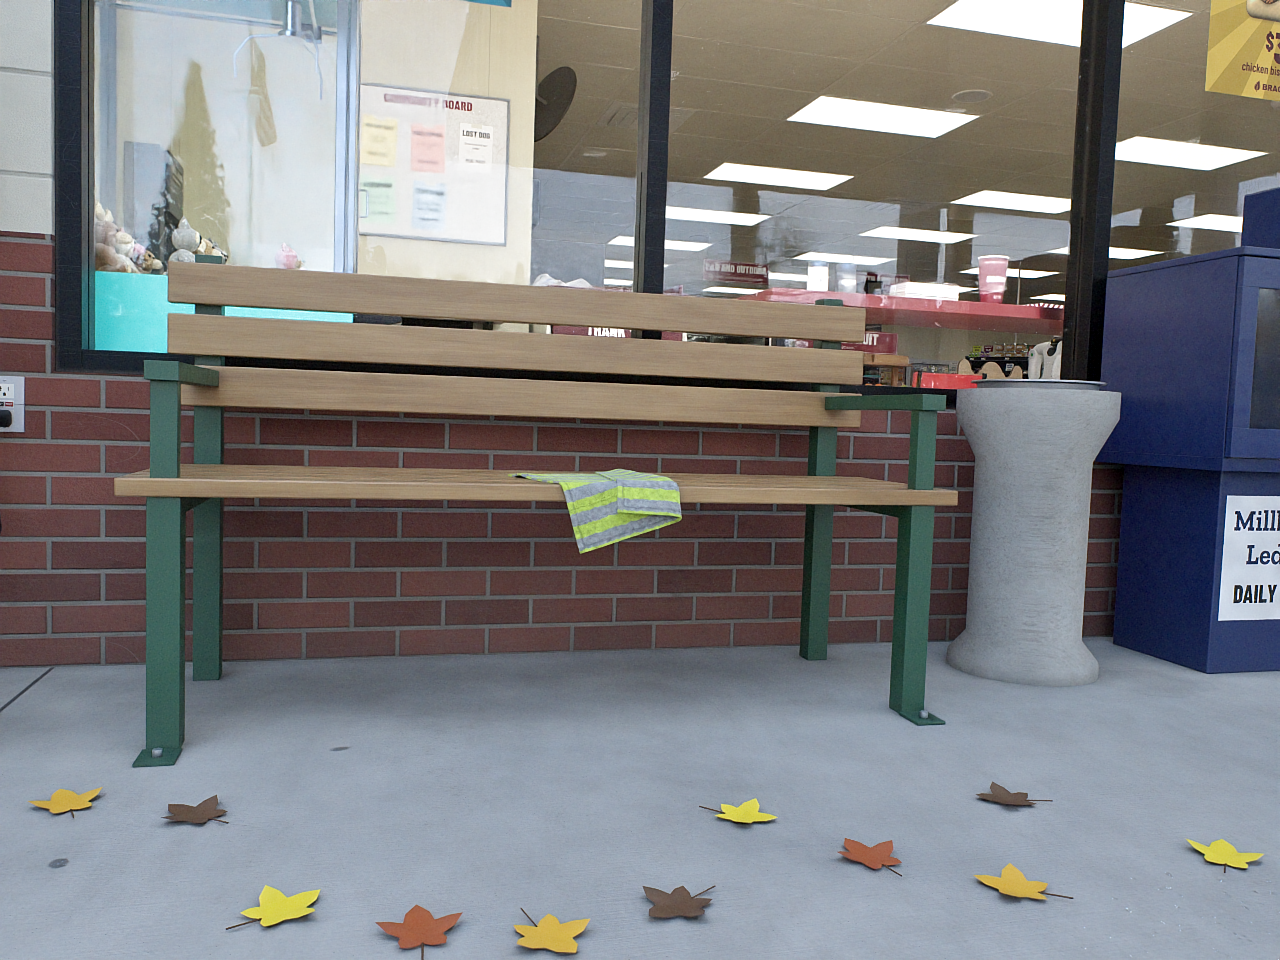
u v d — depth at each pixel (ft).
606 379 7.854
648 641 8.028
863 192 29.950
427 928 3.584
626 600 7.956
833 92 21.003
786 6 16.739
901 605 6.493
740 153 26.052
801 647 7.979
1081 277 9.079
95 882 3.863
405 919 3.630
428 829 4.457
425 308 6.822
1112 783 5.342
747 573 8.209
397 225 13.856
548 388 7.080
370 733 5.743
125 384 6.908
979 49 18.344
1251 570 7.908
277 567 7.253
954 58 18.833
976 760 5.637
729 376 7.425
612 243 40.234
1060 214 32.017
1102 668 7.944
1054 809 4.947
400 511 7.451
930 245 38.309
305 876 3.972
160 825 4.402
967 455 8.665
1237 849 4.542
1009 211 31.866
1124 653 8.514
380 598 7.458
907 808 4.894
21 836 4.244
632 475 6.340
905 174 27.637
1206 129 22.655
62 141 6.763
